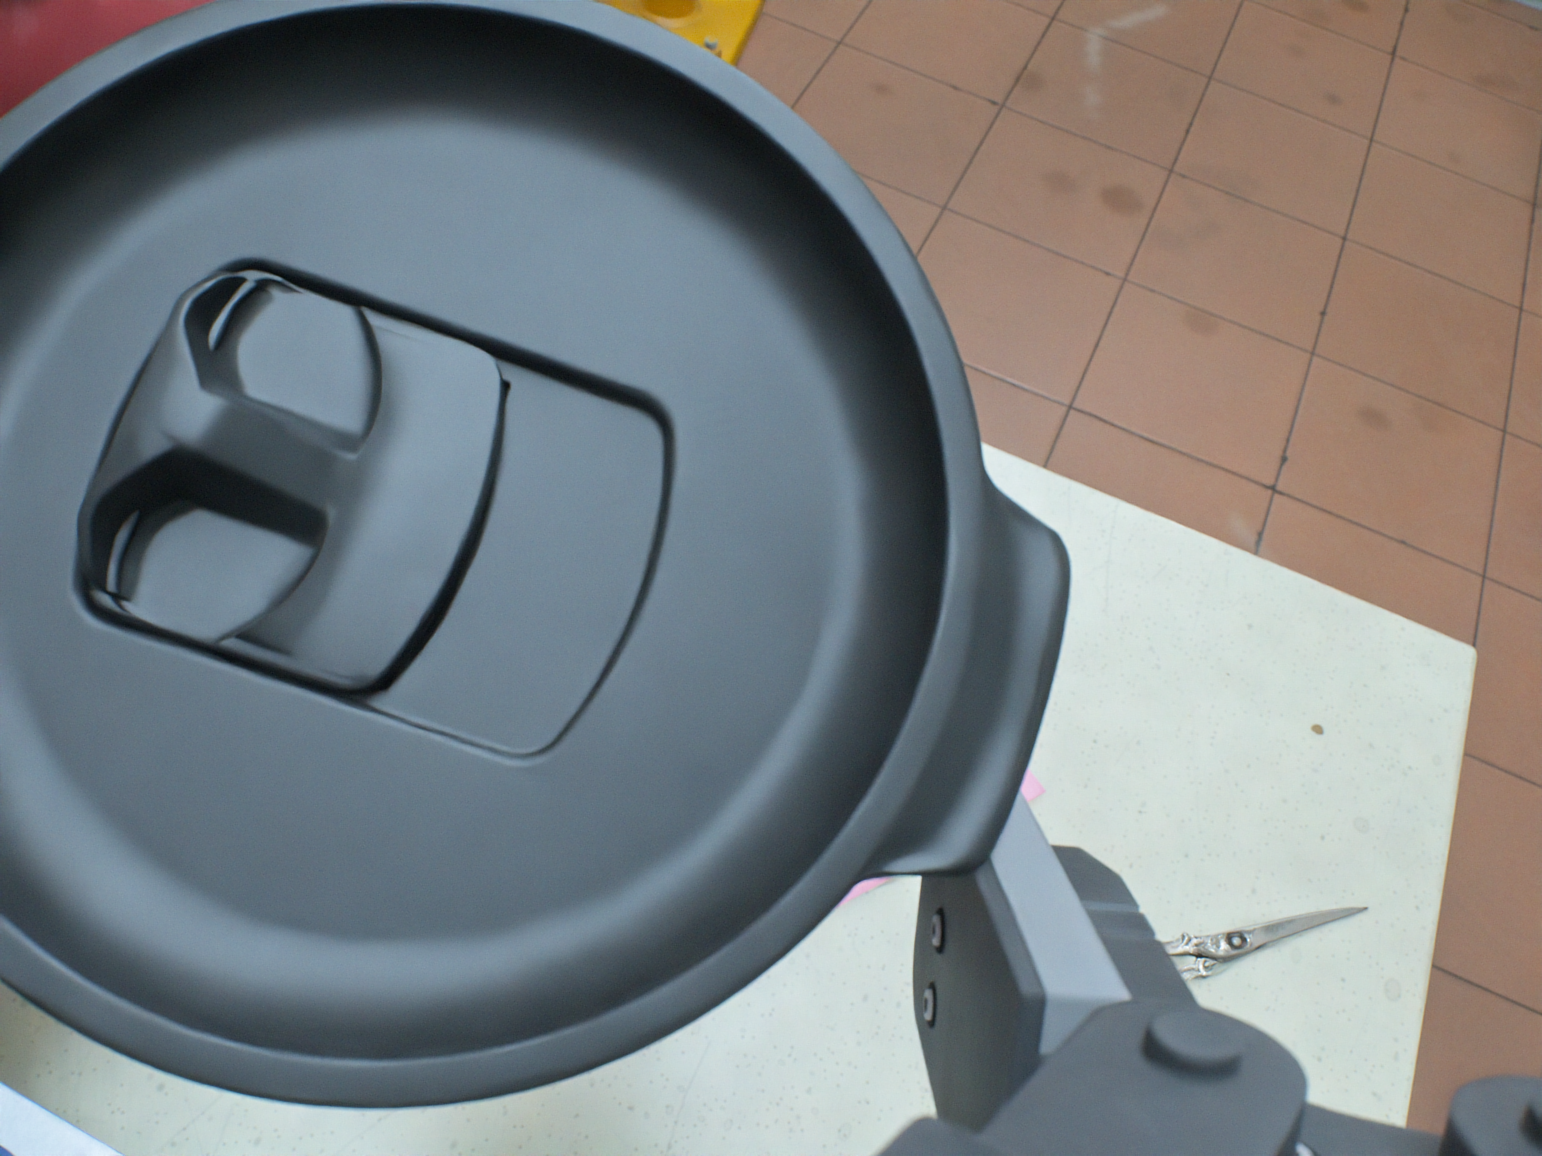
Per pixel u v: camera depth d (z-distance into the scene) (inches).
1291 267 71.46
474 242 4.32
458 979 3.85
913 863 3.79
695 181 4.39
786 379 4.34
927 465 4.12
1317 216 74.21
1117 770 18.60
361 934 3.88
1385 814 18.81
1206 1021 2.95
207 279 4.06
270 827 3.91
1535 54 87.22
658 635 4.13
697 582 4.18
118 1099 14.56
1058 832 17.95
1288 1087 2.83
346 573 4.04
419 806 3.96
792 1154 15.24
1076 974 3.30
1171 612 20.26
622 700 4.08
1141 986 3.59
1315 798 18.80
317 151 4.32
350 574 4.04
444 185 4.34
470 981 3.85
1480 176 78.59
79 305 4.14
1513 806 54.58
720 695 4.12
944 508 4.00
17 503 4.01
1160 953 3.78
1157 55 80.70
